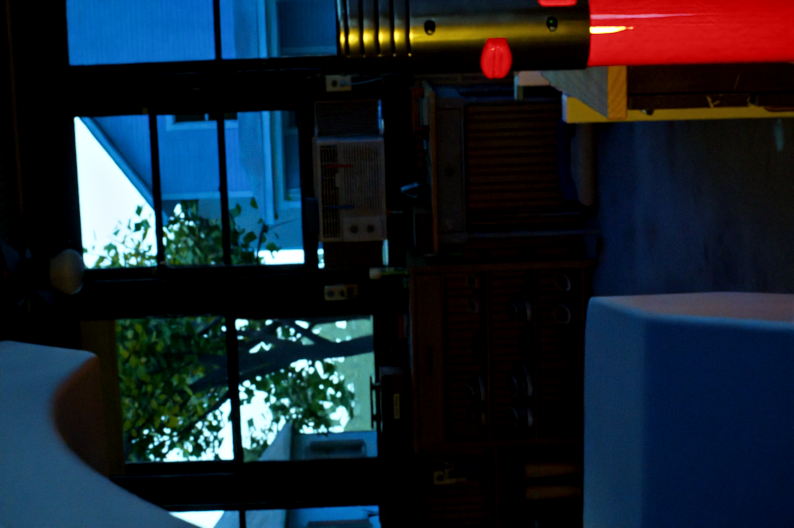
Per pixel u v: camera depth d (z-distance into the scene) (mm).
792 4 659
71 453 65
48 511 58
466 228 7568
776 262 4207
